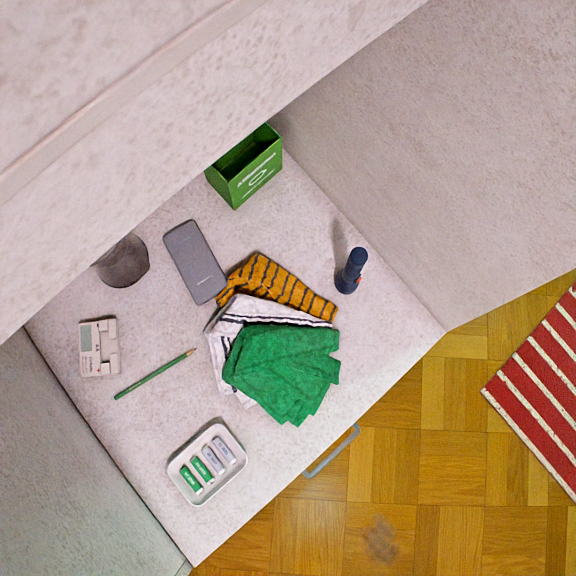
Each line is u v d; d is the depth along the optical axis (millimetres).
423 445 1644
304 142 792
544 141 368
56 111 156
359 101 566
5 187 161
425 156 529
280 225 864
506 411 1660
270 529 1584
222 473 757
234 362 764
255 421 791
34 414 638
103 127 180
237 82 222
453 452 1638
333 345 805
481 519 1586
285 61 237
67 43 138
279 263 849
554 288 1765
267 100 255
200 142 241
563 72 309
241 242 857
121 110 181
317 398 776
